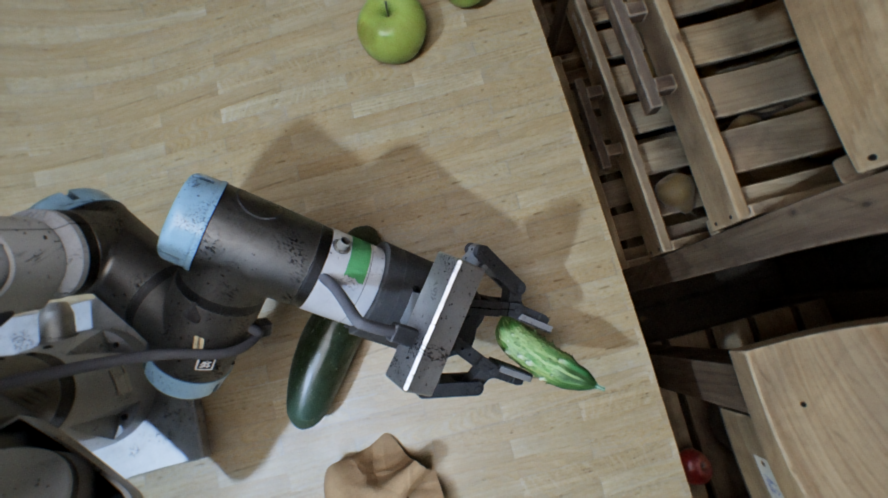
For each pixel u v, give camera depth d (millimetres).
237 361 525
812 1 371
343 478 466
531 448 492
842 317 1007
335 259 316
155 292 323
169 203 561
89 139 582
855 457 434
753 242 509
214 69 588
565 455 489
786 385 446
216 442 511
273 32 592
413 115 562
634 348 503
